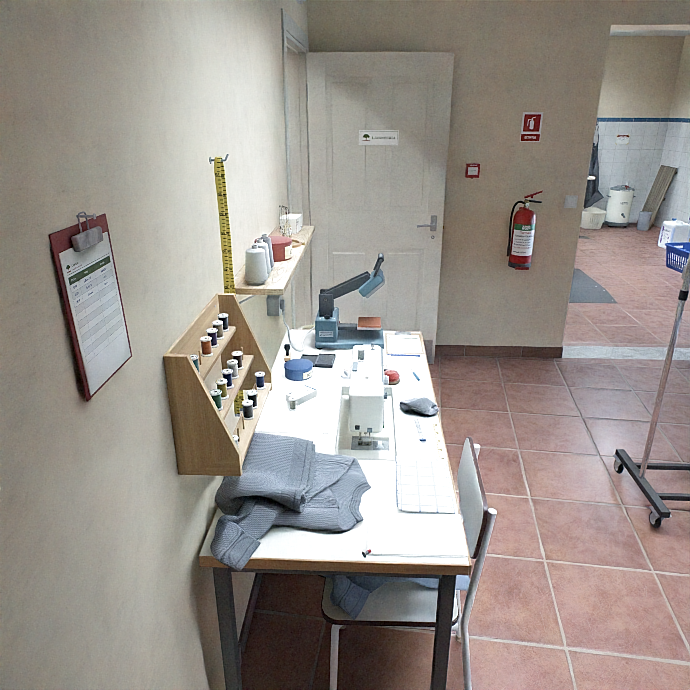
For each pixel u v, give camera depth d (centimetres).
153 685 113.9
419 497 152.9
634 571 231.2
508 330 424.2
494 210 392.1
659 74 868.6
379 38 356.0
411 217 378.2
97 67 86.4
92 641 88.0
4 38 64.6
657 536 250.2
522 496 276.3
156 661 115.3
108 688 93.8
